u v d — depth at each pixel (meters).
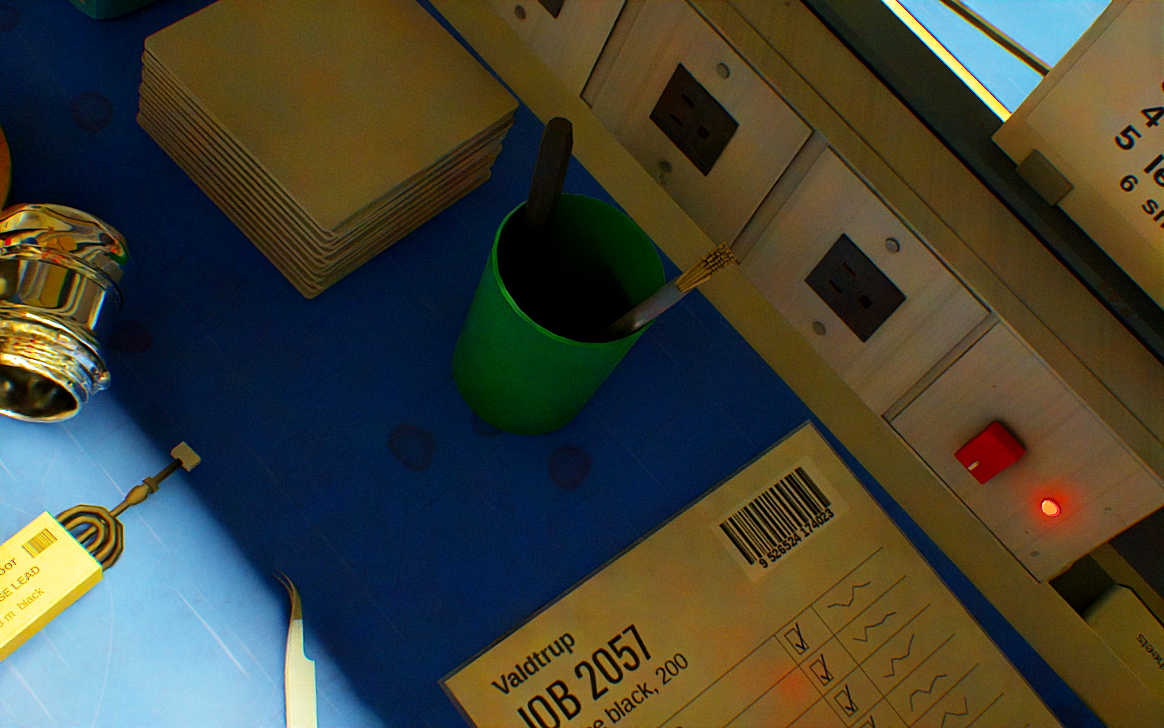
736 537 0.642
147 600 0.552
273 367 0.613
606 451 0.644
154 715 0.533
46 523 0.540
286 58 0.622
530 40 0.630
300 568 0.576
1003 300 0.528
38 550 0.535
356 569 0.583
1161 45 0.491
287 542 0.579
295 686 0.547
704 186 0.599
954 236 0.536
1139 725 0.664
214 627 0.555
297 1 0.638
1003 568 0.682
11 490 0.556
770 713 0.607
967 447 0.562
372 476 0.604
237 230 0.639
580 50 0.610
